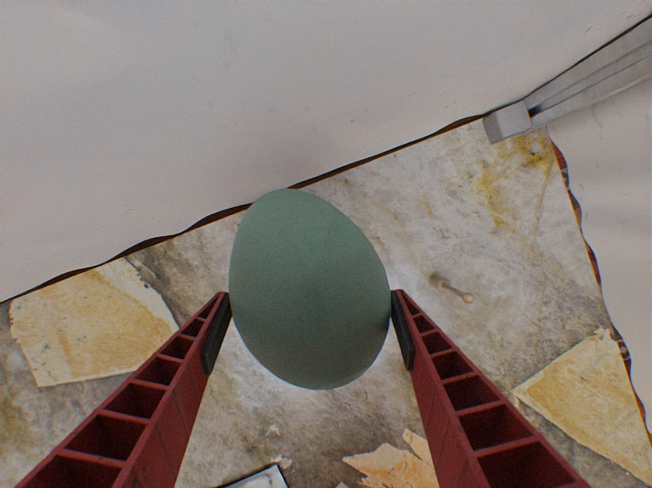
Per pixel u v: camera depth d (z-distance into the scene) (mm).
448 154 459
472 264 469
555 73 347
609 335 479
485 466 68
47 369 472
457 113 388
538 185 463
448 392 86
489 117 435
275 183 393
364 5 114
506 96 391
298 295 100
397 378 479
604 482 494
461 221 465
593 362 482
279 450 484
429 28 145
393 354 477
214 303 122
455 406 90
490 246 468
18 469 481
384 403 482
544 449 68
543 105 405
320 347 101
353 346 104
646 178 353
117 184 194
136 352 472
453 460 73
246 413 480
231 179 281
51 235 238
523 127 422
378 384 480
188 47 106
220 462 485
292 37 118
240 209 1171
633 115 340
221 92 141
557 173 462
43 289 464
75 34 84
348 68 158
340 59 147
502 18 165
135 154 159
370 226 464
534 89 395
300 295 100
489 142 458
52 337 469
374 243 466
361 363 109
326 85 169
